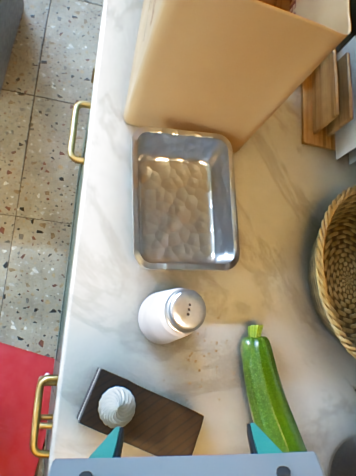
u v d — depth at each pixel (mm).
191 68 444
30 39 1521
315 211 615
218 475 188
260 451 238
